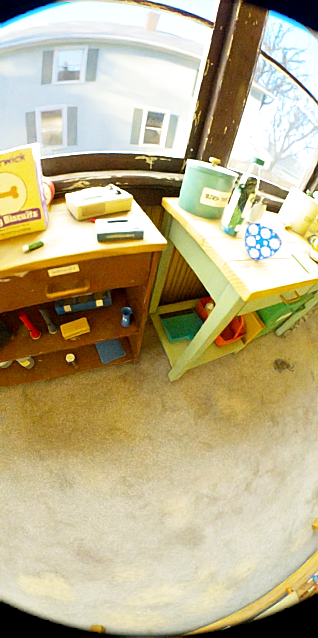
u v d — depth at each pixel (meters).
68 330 0.686
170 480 0.710
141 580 0.278
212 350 1.083
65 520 0.485
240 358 1.206
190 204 0.536
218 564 0.345
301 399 1.039
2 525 0.343
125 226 0.401
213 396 1.025
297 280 0.433
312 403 1.019
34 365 0.896
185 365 0.812
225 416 0.952
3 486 0.507
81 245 0.377
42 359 0.927
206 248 0.476
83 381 0.982
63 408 0.868
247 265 0.421
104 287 0.496
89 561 0.336
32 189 0.310
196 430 0.893
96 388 0.970
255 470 0.743
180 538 0.487
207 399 1.011
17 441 0.694
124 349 1.047
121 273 0.470
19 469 0.601
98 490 0.633
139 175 0.552
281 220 0.754
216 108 0.401
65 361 0.947
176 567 0.351
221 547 0.431
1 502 0.439
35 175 0.287
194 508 0.610
